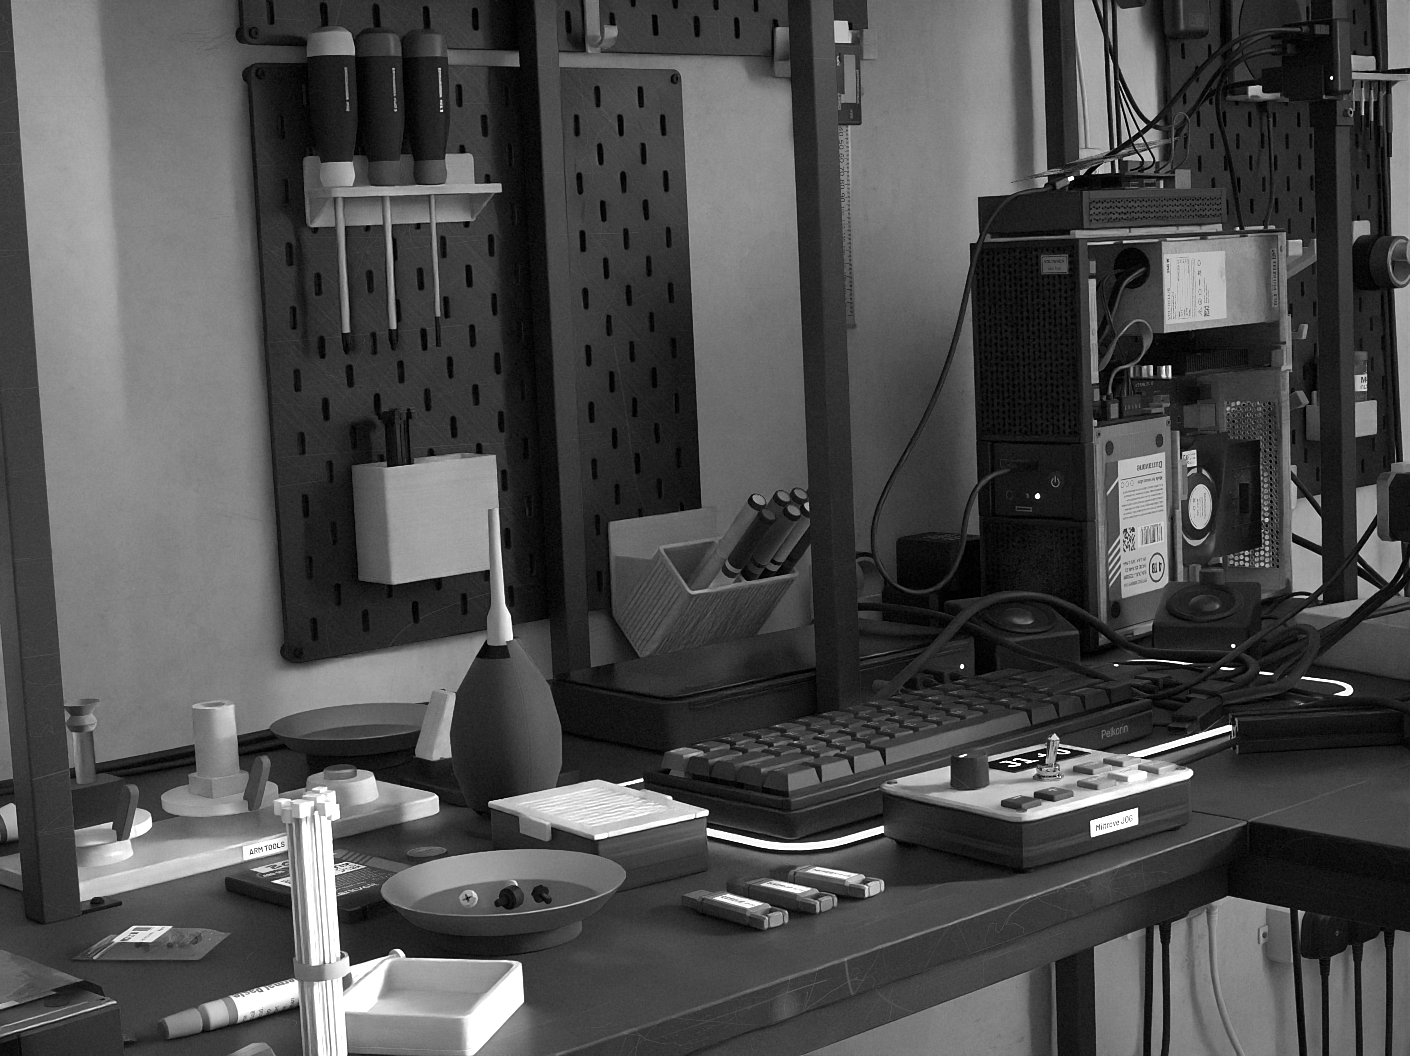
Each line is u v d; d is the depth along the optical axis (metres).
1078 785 1.135
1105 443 1.646
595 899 1.003
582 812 1.131
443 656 1.601
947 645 1.533
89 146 1.404
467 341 1.584
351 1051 0.889
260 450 1.496
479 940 1.006
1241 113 2.159
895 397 1.887
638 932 1.032
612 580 1.677
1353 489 1.799
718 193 1.747
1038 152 1.989
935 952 1.019
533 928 0.994
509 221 1.602
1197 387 1.861
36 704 1.076
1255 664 1.483
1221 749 1.302
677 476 1.717
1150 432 1.689
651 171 1.685
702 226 1.738
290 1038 0.911
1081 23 2.018
